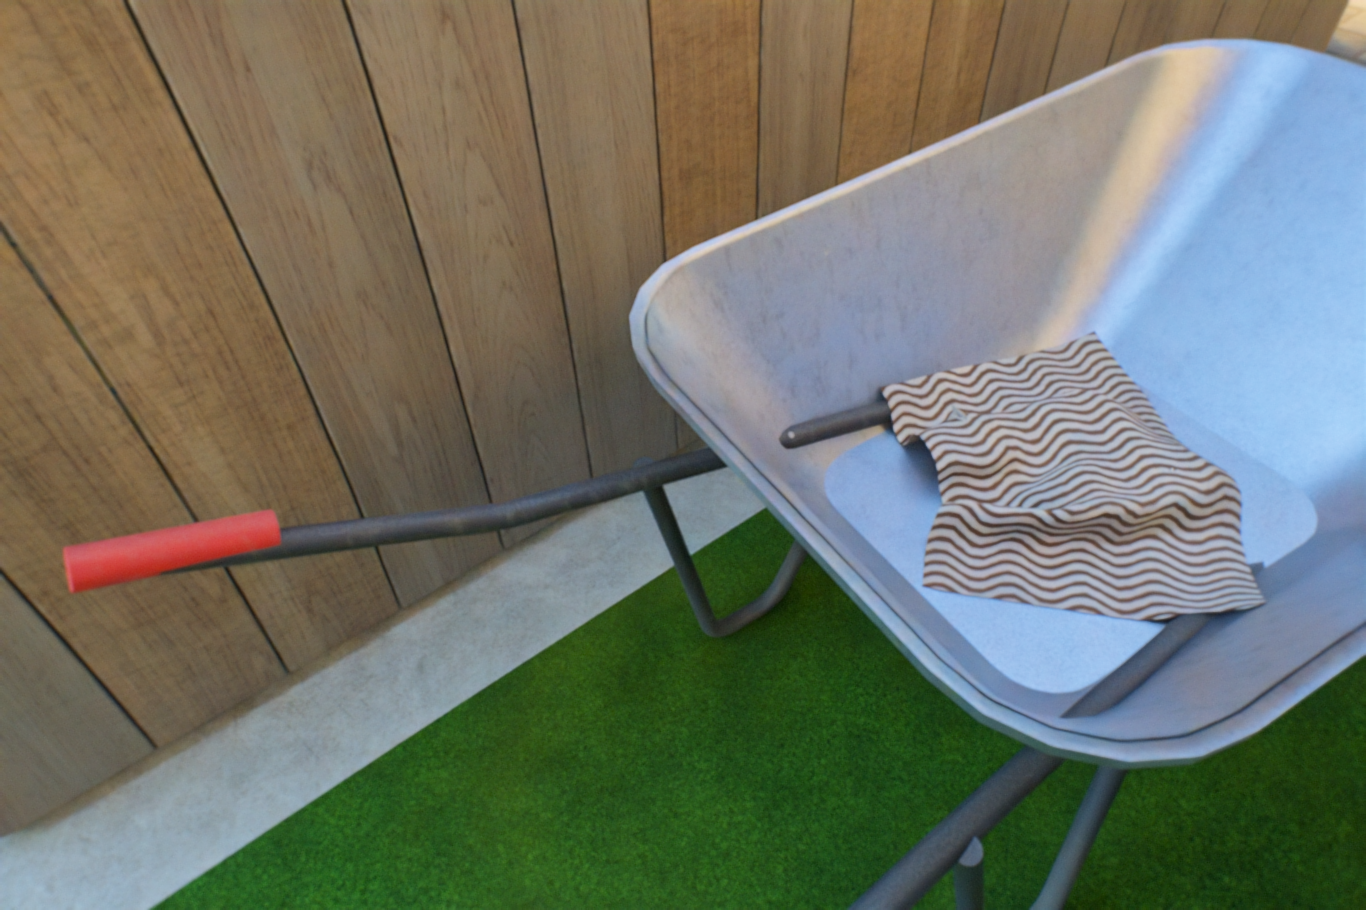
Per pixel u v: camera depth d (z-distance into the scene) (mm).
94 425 947
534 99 1029
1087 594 978
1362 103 1141
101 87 803
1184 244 1201
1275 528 1032
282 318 994
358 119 930
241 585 1154
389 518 883
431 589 1356
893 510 1054
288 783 1219
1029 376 1189
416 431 1179
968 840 751
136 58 806
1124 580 988
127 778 1235
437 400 1172
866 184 1053
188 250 906
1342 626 699
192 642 1160
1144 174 1222
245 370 1002
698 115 1176
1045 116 1148
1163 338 1187
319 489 1142
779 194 1343
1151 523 1010
